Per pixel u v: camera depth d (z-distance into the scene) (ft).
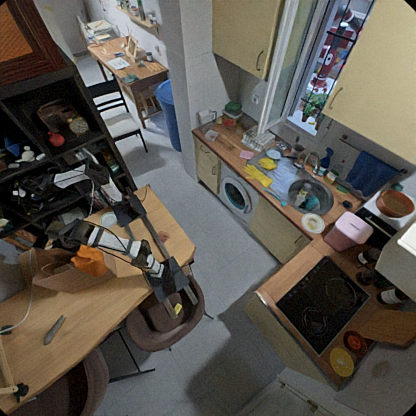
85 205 5.665
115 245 2.532
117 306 3.813
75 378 4.057
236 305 6.894
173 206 9.029
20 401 3.125
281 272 4.554
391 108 3.171
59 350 3.475
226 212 8.810
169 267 4.025
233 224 8.501
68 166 5.023
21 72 2.830
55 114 4.013
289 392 4.671
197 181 9.658
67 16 15.084
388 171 4.492
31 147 3.890
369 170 4.779
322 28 4.538
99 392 3.478
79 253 3.184
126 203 4.573
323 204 5.815
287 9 3.633
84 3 15.019
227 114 7.216
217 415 5.495
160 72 10.073
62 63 3.024
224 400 5.648
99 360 3.948
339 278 4.442
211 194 9.322
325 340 3.859
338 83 3.570
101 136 4.130
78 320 3.705
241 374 5.933
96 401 3.339
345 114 3.740
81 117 3.867
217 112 7.344
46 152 3.706
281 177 5.960
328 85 8.701
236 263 7.646
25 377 3.291
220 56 5.879
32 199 3.612
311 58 5.031
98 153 5.550
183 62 5.420
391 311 3.809
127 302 3.846
